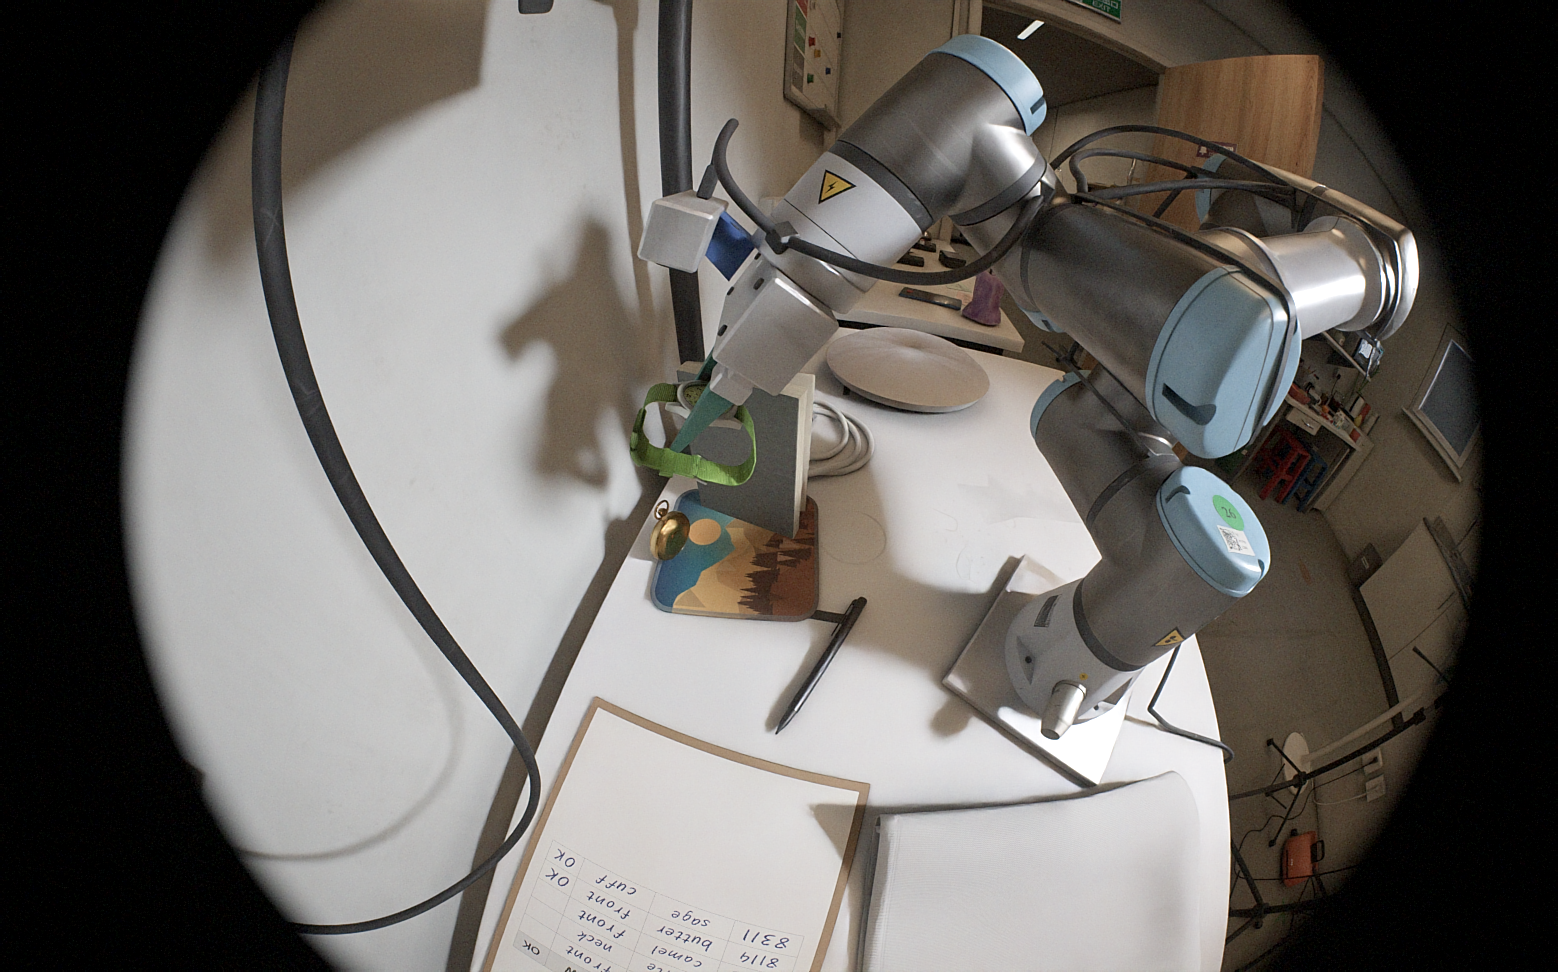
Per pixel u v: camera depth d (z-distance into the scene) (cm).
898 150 12.2
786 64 55.8
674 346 48.0
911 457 49.3
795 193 14.7
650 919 14.1
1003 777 22.6
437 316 15.3
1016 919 13.2
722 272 16.9
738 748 24.8
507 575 24.6
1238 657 84.6
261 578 5.9
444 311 15.7
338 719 8.7
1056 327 18.8
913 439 52.0
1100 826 15.1
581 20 13.4
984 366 70.3
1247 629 92.2
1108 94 225.5
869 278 16.7
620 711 25.5
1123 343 9.8
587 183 23.8
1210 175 12.2
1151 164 104.2
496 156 14.6
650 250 12.9
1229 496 15.2
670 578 34.8
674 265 13.5
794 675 29.4
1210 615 14.0
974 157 12.2
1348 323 5.8
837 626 32.0
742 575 35.6
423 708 15.2
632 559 36.4
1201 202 14.4
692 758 23.6
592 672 27.8
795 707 26.6
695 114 34.7
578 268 26.7
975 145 11.7
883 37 101.6
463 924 10.0
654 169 31.9
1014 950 11.3
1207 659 87.5
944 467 48.2
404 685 14.1
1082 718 22.6
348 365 10.3
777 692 28.3
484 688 7.8
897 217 14.1
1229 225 12.1
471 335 18.3
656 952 12.1
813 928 14.7
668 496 42.6
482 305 18.4
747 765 23.6
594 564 37.4
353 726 9.5
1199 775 18.2
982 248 16.9
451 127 10.5
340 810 6.2
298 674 7.0
